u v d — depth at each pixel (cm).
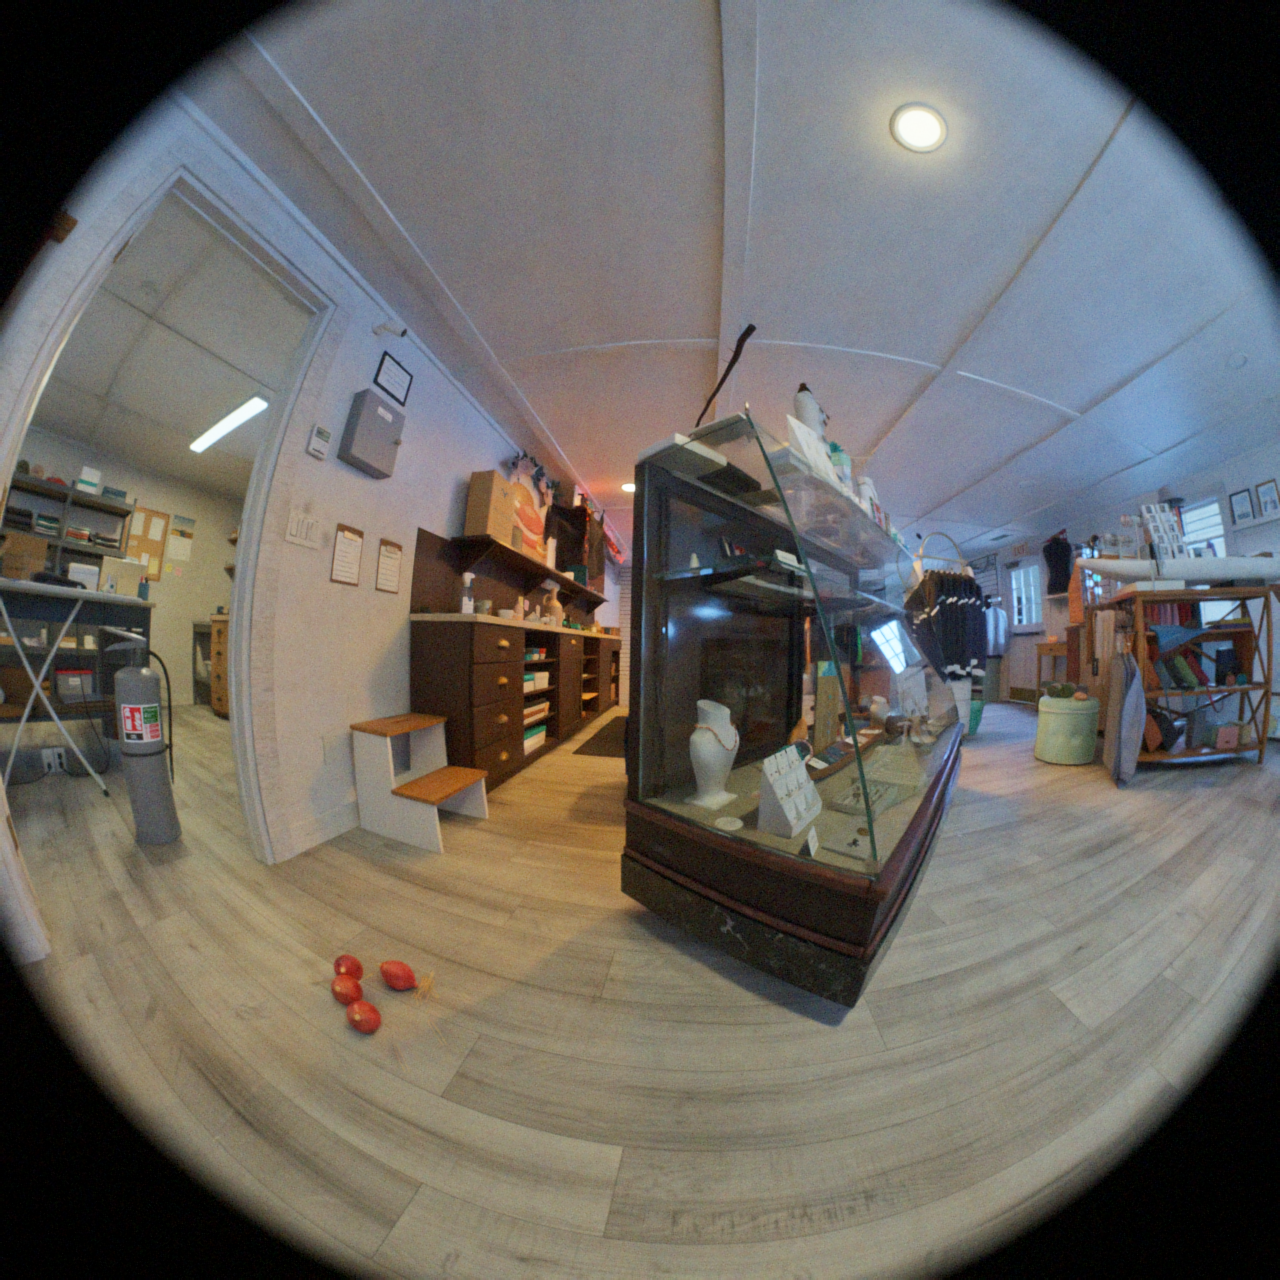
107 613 74.3
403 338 135.3
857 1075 33.2
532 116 47.6
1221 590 61.2
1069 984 28.6
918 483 290.9
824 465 116.6
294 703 101.2
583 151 63.3
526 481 291.0
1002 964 46.3
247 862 72.2
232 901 52.8
